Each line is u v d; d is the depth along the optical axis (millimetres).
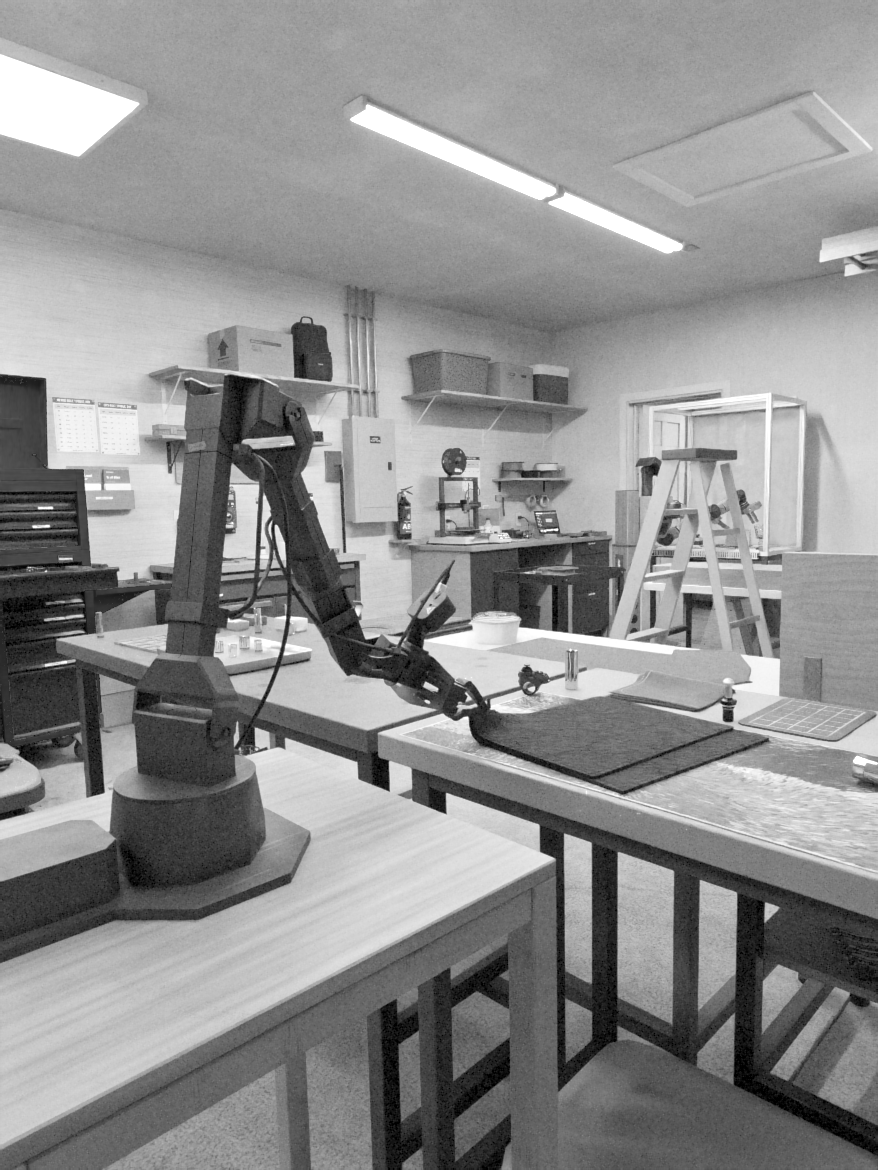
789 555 1428
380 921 602
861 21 2468
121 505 4275
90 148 3108
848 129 3165
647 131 3175
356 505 5347
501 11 2373
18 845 629
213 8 2325
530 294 5648
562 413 6966
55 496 3582
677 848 768
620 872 2542
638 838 799
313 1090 1627
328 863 702
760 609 3402
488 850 720
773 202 3981
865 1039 1739
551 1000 710
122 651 1751
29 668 3546
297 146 3232
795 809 781
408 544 5892
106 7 2309
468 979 1339
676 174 3603
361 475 5357
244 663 1485
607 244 4577
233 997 513
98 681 3756
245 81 2729
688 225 4289
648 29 2482
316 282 5153
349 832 767
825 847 696
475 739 1022
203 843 652
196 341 4581
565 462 6995
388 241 4431
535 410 6690
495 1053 1446
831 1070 1648
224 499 709
